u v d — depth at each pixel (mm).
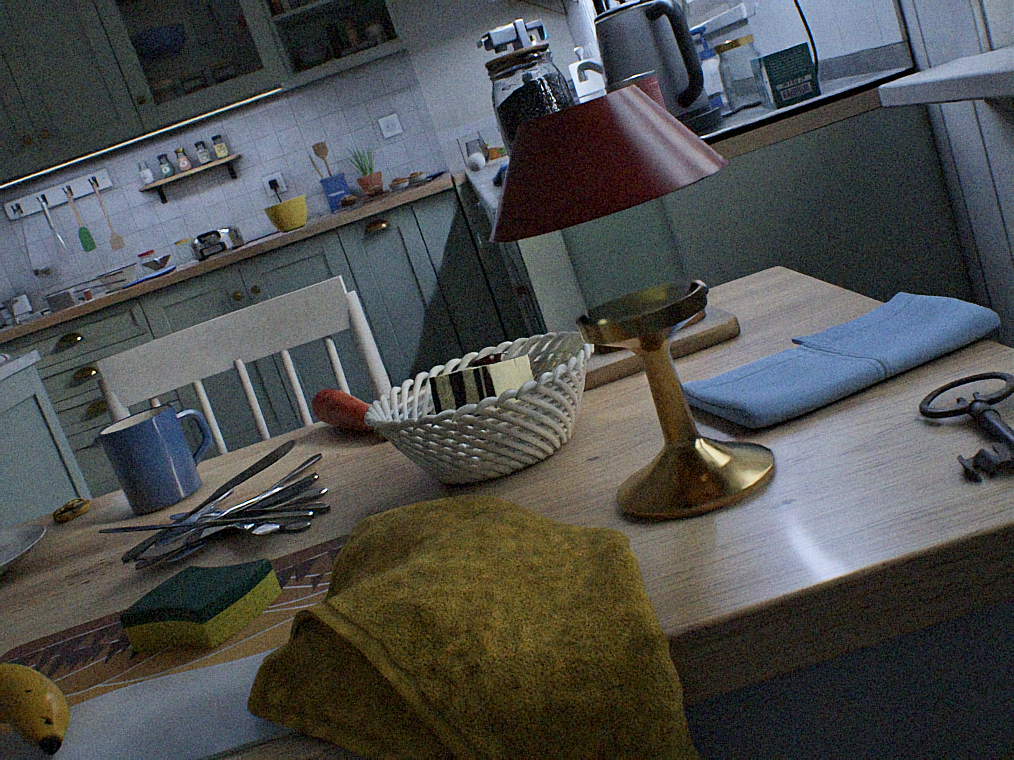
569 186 582
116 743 586
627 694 492
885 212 1506
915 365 742
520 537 584
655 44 1628
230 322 1550
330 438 1143
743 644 507
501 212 623
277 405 4127
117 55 4100
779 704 558
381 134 4514
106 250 4562
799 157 1487
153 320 4049
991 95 1060
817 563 524
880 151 1490
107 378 1528
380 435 1051
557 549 572
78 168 4495
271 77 4136
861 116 1480
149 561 880
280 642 646
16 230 4533
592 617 516
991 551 503
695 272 1511
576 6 4076
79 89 4126
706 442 663
